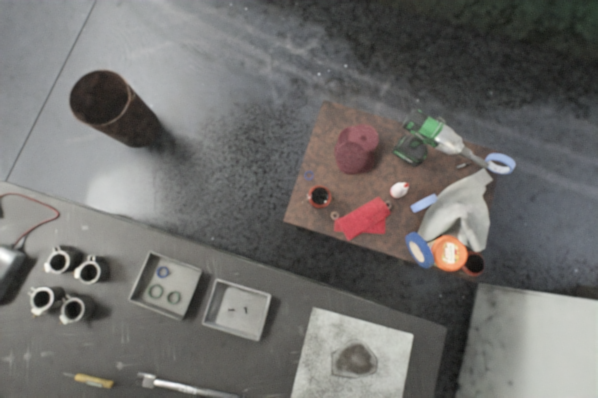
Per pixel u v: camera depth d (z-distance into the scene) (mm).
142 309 944
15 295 953
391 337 924
